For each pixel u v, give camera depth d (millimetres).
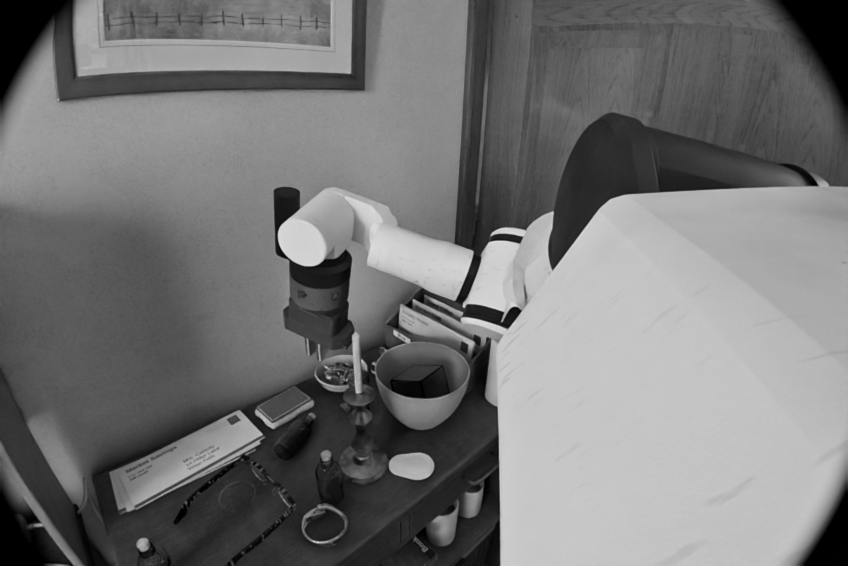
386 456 703
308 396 826
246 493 634
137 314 641
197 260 685
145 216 603
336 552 553
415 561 877
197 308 713
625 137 193
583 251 121
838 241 76
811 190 114
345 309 622
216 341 760
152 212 608
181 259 665
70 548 475
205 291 713
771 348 51
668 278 79
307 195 793
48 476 536
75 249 546
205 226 676
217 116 627
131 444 698
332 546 561
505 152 1053
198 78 576
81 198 531
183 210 641
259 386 863
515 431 91
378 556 655
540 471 75
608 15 775
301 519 598
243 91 641
